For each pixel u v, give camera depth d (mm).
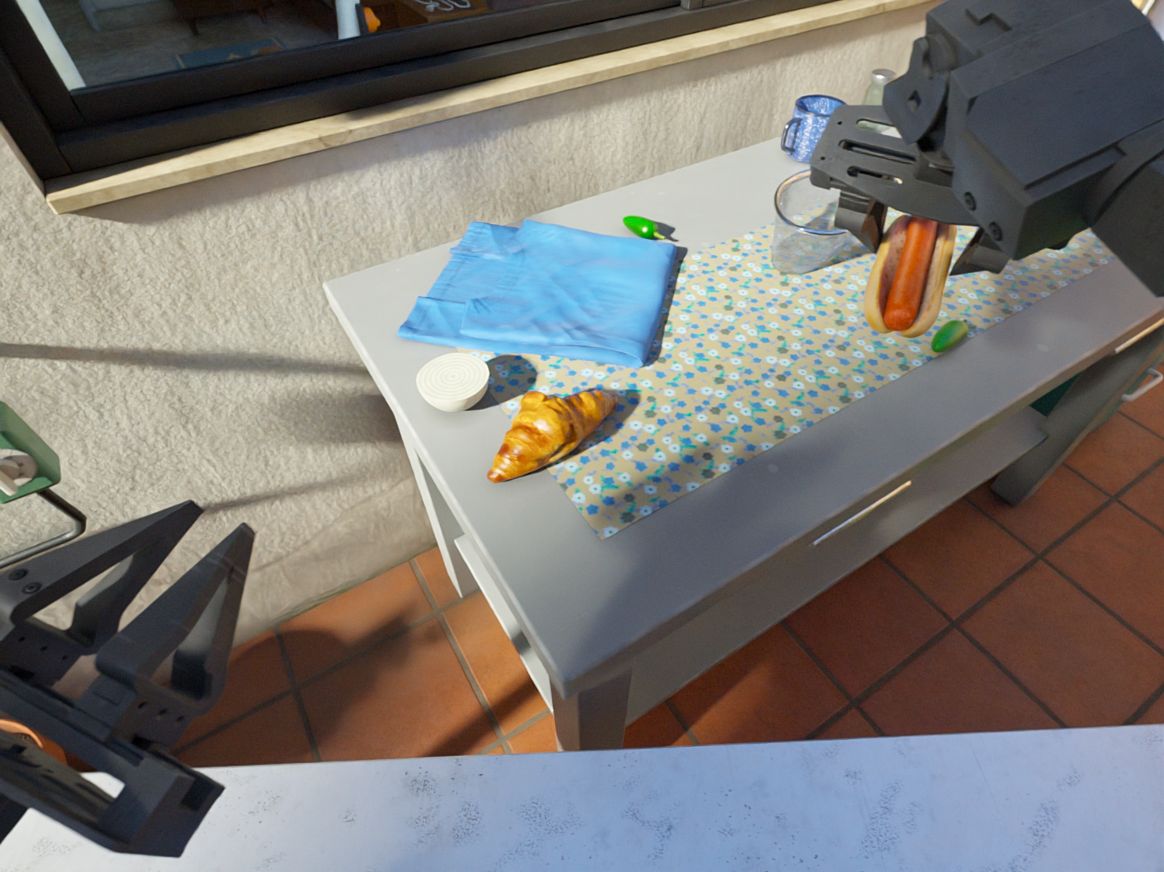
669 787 493
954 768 501
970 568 1393
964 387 688
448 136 843
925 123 298
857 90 1214
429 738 1165
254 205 768
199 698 262
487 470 615
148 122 700
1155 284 203
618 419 657
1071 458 1599
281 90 759
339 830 475
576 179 997
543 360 719
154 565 291
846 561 1157
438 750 1151
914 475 644
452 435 645
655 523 573
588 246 856
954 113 254
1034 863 459
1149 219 201
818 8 1068
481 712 1195
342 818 480
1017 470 1454
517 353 727
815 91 1155
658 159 1060
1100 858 461
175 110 721
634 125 991
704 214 932
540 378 699
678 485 600
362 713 1195
